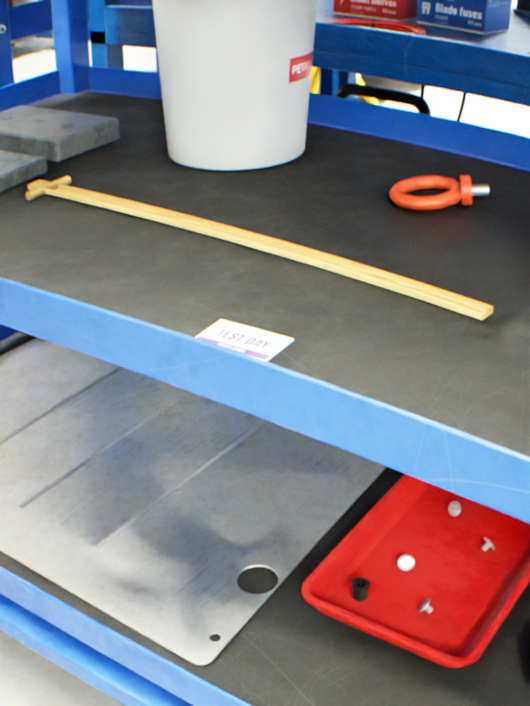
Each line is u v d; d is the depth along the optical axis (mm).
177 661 710
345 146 797
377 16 1021
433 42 804
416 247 629
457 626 736
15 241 627
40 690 900
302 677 705
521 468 404
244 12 634
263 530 818
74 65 924
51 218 659
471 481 423
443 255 621
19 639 777
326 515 836
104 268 591
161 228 642
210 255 607
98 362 1015
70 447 896
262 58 669
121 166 747
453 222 668
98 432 916
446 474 428
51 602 712
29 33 982
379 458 444
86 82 952
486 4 954
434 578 774
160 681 689
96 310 486
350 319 545
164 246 618
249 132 713
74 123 782
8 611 778
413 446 429
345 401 434
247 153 727
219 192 698
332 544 814
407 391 490
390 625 734
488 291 583
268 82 687
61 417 934
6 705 884
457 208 691
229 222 652
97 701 895
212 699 663
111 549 792
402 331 537
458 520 829
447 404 482
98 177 727
